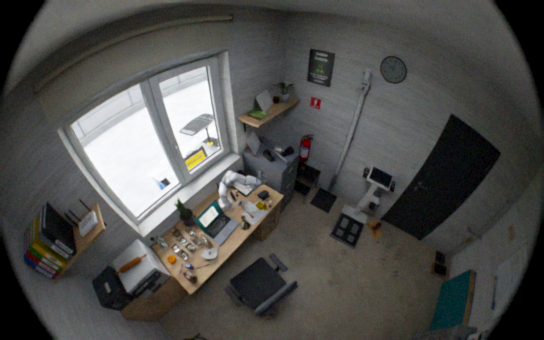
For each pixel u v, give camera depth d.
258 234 2.182
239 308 1.646
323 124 2.326
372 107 1.745
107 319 0.590
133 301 0.998
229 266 2.062
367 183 2.371
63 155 0.539
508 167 0.600
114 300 0.797
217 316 1.537
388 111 1.637
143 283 0.967
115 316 0.727
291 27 1.720
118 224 1.076
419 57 1.059
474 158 1.037
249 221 1.798
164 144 1.418
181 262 1.410
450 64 0.841
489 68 0.321
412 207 2.004
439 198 1.614
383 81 1.486
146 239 1.408
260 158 2.108
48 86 0.294
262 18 1.397
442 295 1.205
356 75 1.650
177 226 1.700
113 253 1.061
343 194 2.809
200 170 1.940
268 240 2.368
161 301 1.253
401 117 1.563
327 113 2.188
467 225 1.331
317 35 1.617
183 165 1.694
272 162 2.059
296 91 2.280
